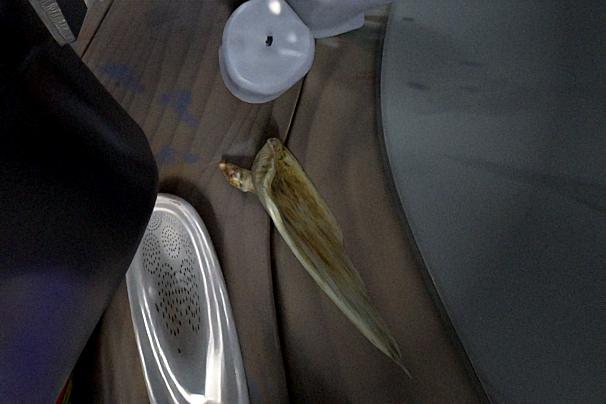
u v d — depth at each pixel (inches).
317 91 5.82
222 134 6.70
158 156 7.30
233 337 4.55
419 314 4.55
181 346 4.92
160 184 6.72
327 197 5.02
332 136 5.33
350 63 5.81
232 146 6.34
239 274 5.14
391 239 4.73
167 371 4.88
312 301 4.79
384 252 4.72
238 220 5.38
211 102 7.41
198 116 7.39
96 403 5.75
